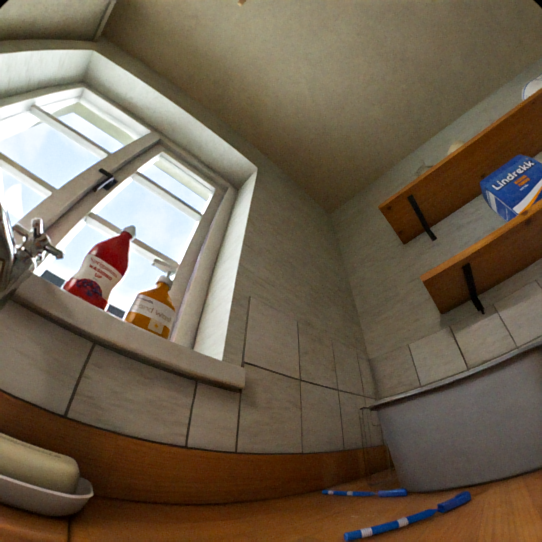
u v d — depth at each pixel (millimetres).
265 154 1132
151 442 204
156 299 334
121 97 671
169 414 242
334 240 1181
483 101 742
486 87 692
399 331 707
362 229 1106
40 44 322
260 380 374
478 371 203
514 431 145
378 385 661
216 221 767
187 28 650
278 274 606
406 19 565
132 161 639
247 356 383
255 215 688
